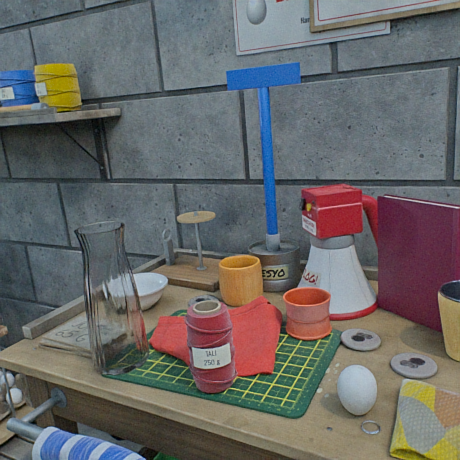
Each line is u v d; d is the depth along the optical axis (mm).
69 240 1410
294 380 624
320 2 866
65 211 1376
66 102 1119
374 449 500
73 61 1208
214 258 1104
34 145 1364
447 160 847
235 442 602
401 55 833
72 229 1382
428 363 630
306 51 912
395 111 862
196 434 634
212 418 571
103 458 609
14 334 1679
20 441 1397
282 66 831
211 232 1140
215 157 1077
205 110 1057
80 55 1191
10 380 1542
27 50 1276
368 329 744
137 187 1216
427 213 690
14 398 1449
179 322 805
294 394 595
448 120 829
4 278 1617
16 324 1657
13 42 1294
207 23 998
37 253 1493
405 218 726
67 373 700
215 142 1066
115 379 672
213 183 1105
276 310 771
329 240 786
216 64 1013
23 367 739
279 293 908
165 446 672
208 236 1147
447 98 818
